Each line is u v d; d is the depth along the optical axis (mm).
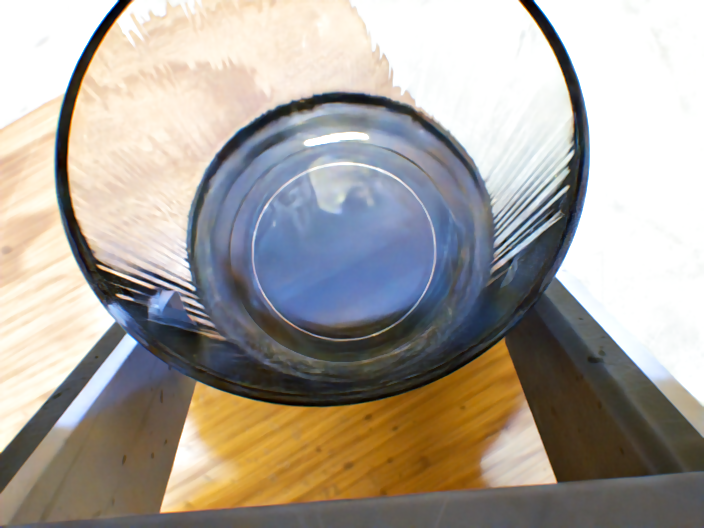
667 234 239
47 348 208
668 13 239
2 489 54
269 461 211
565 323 76
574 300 82
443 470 214
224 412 211
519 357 96
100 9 229
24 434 62
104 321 209
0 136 208
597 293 237
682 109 239
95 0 229
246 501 211
